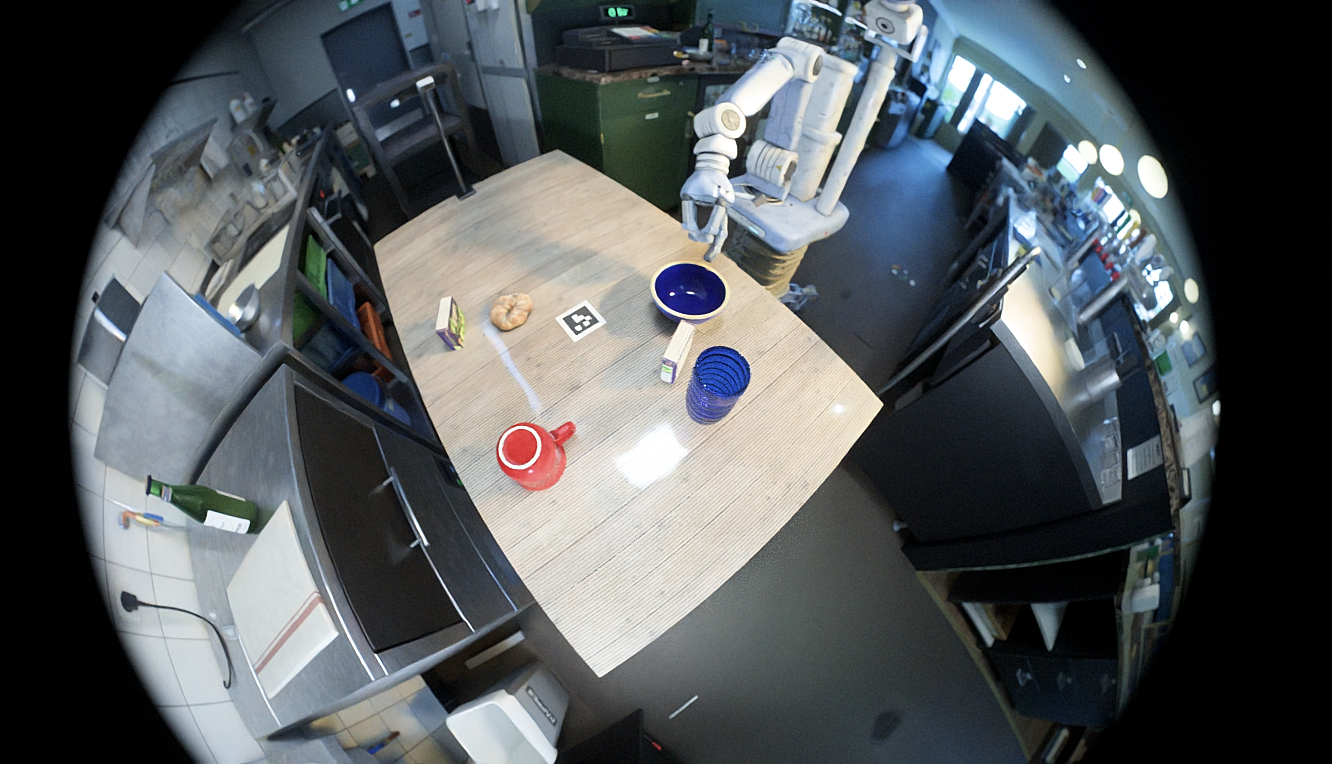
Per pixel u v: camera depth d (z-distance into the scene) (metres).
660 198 1.617
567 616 0.425
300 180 0.771
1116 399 0.293
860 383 0.588
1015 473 0.509
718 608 1.020
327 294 0.869
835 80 0.476
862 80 1.577
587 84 0.901
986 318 0.480
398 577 0.434
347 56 1.418
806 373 0.593
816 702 0.842
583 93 0.956
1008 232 0.647
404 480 0.683
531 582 0.443
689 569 0.457
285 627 0.223
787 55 0.373
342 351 0.897
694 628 0.992
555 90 1.047
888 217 2.033
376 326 1.208
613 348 0.605
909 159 2.854
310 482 0.355
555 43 0.950
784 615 1.001
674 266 0.609
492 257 0.708
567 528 0.478
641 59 0.867
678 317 0.557
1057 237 0.856
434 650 0.376
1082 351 0.424
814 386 0.582
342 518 0.388
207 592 0.194
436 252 0.726
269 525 0.281
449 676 0.862
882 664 0.879
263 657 0.185
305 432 0.399
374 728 0.427
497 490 0.498
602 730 0.819
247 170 0.750
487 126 1.797
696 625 0.996
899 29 0.229
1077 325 0.474
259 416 0.356
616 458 0.524
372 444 0.629
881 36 1.389
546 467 0.444
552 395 0.566
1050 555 0.408
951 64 2.295
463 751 0.613
